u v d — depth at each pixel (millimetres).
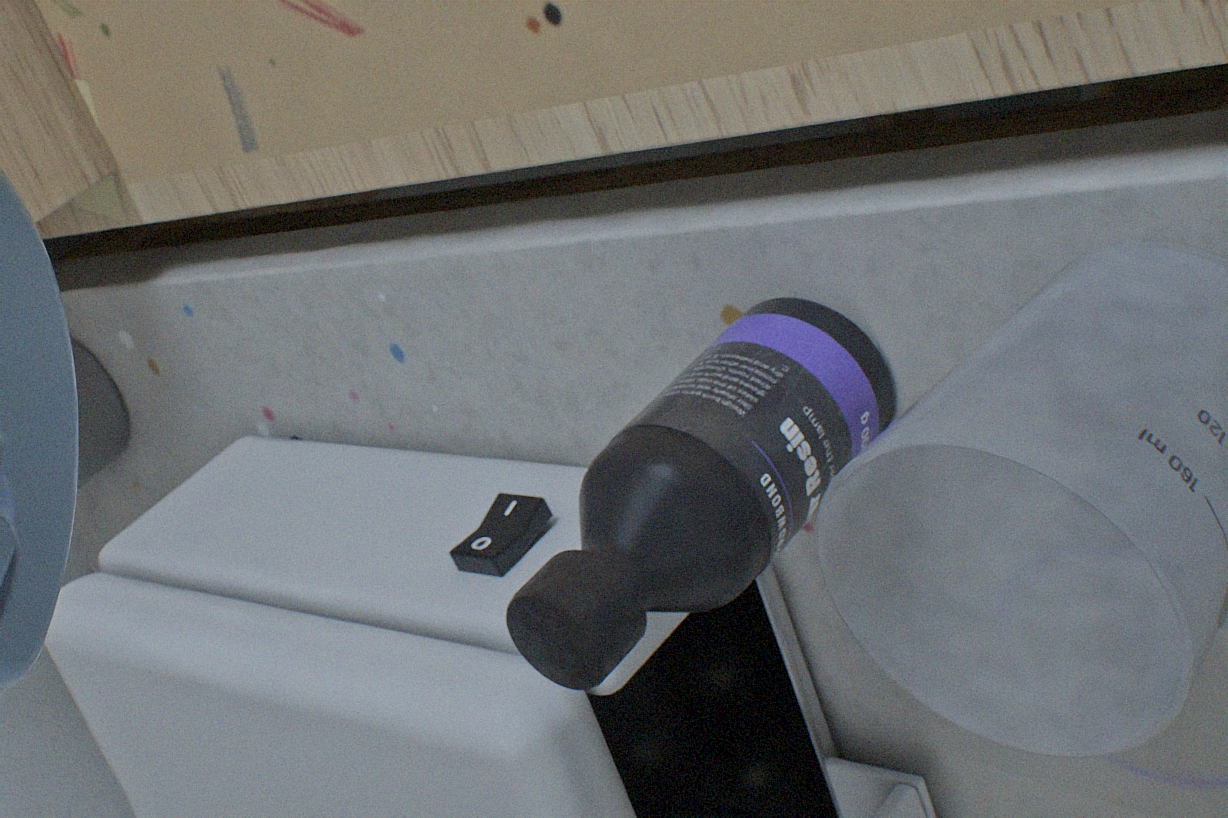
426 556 486
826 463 400
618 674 427
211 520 554
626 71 424
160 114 551
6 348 189
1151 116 426
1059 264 376
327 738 461
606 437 497
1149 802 438
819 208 411
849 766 483
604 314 472
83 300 640
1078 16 345
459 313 510
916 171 406
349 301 540
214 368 607
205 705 497
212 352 603
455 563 471
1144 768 433
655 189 471
